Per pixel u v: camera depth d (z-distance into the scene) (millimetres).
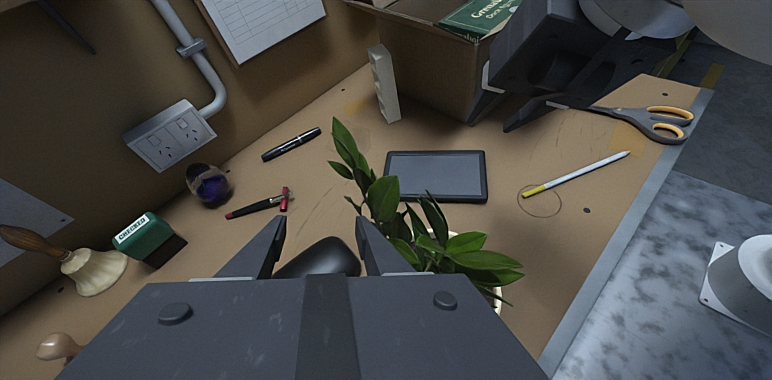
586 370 451
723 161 1453
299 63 676
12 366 450
